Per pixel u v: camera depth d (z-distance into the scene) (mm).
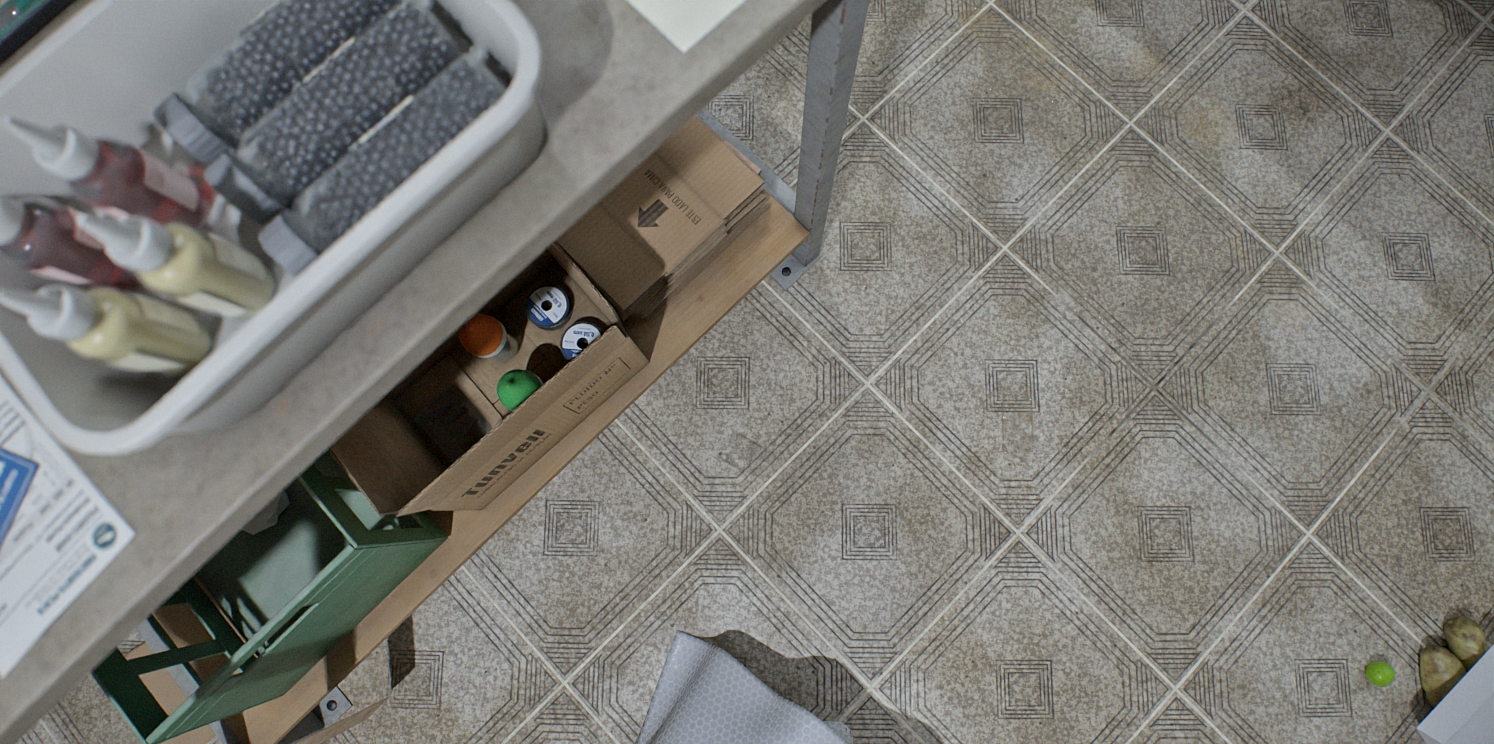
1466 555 1167
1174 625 1153
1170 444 1201
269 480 407
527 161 426
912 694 1138
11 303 309
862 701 1137
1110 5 1339
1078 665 1144
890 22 1335
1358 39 1327
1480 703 1028
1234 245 1259
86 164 351
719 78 451
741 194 1008
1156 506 1184
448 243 427
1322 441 1200
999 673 1143
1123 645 1148
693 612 1161
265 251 423
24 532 399
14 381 338
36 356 350
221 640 952
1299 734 1123
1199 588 1162
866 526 1182
